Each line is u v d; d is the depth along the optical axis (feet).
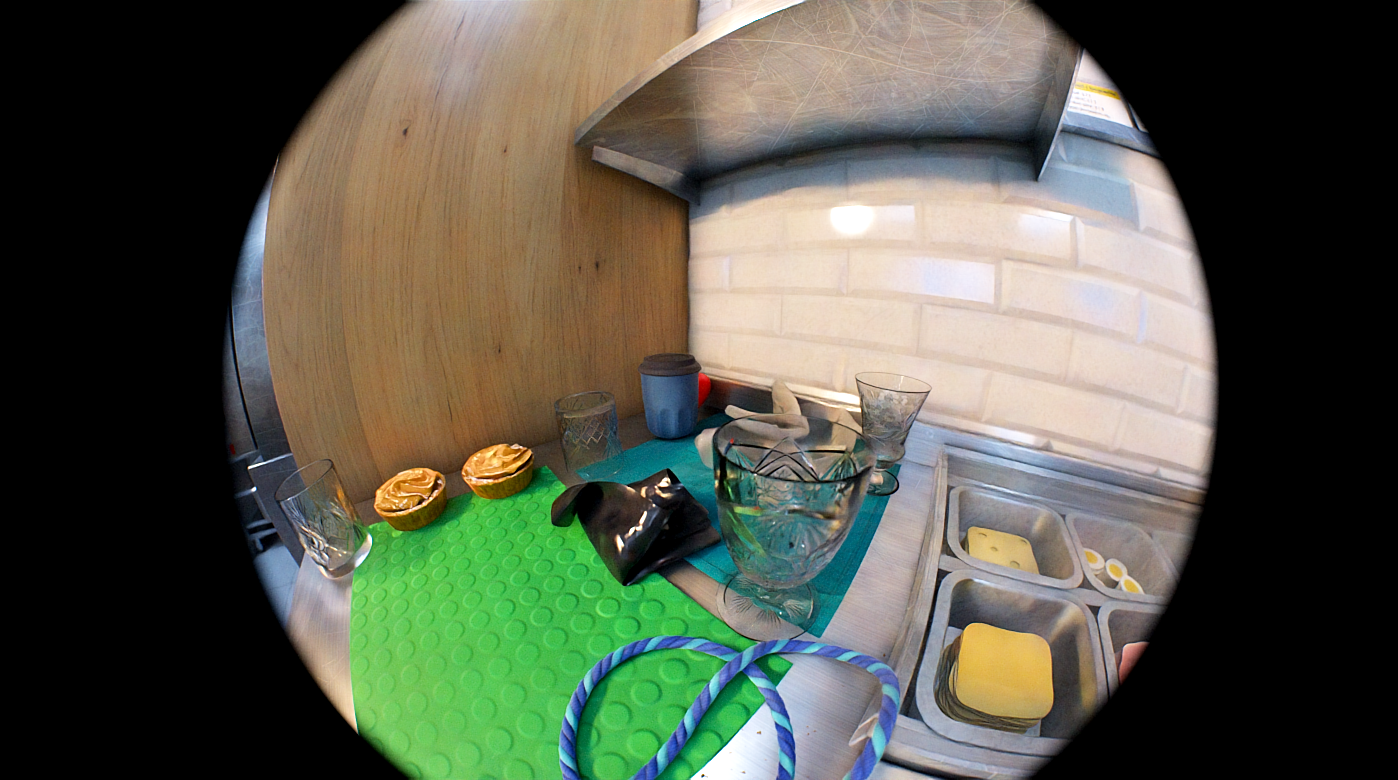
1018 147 0.613
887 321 1.253
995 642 0.407
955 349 1.070
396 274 0.716
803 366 1.592
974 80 0.420
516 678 0.339
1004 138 0.628
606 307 1.569
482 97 0.698
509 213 1.034
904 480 1.101
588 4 0.753
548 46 0.775
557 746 0.231
